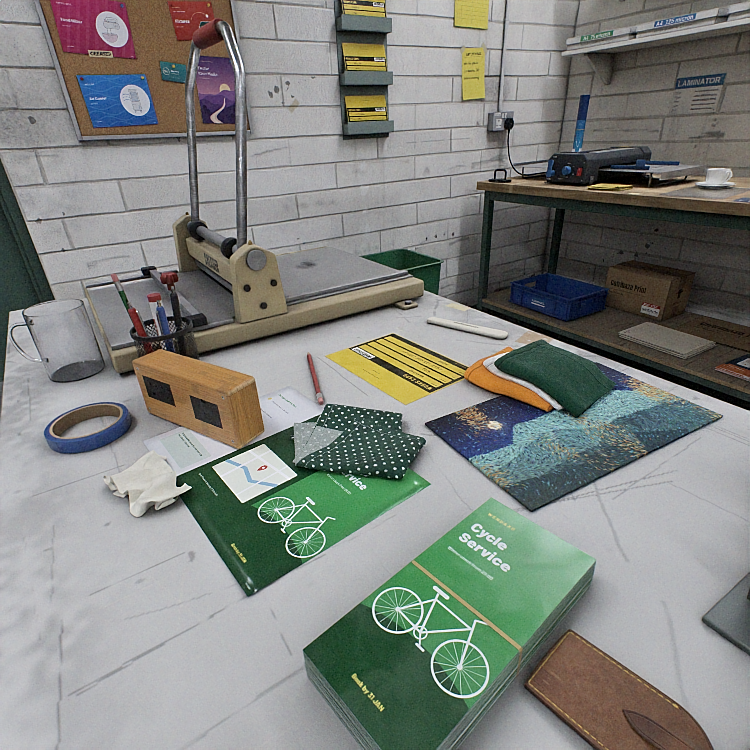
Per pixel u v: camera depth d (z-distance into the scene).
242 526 0.462
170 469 0.535
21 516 0.490
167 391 0.601
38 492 0.522
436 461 0.539
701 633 0.353
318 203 2.205
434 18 2.182
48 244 1.719
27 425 0.644
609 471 0.508
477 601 0.347
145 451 0.580
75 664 0.351
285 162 2.056
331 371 0.749
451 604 0.346
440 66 2.283
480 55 2.376
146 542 0.451
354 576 0.406
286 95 1.960
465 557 0.382
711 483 0.491
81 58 1.577
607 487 0.491
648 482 0.495
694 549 0.419
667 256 2.559
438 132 2.410
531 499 0.475
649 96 2.422
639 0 2.347
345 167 2.211
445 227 2.659
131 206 1.810
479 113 2.501
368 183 2.305
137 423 0.637
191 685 0.334
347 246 2.370
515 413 0.614
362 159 2.242
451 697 0.291
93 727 0.314
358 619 0.338
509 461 0.528
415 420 0.615
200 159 1.877
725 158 2.233
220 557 0.431
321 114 2.064
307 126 2.051
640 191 1.941
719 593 0.381
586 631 0.356
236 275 0.795
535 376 0.623
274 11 1.830
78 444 0.577
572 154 2.146
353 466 0.516
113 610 0.388
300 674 0.336
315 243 2.272
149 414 0.656
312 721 0.310
